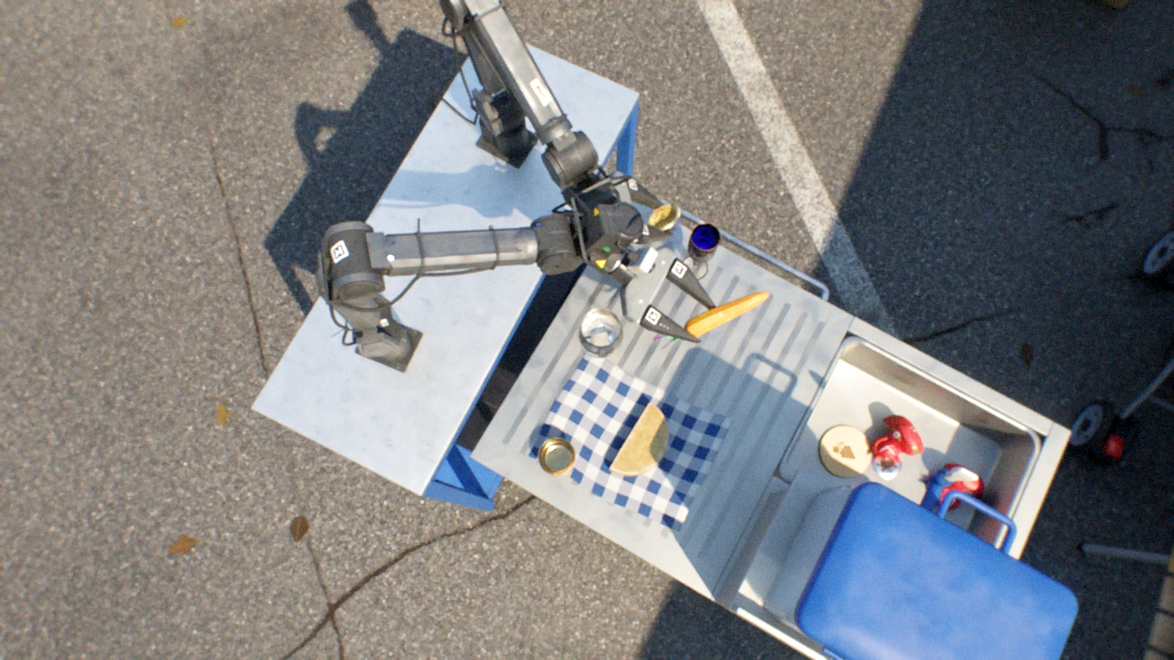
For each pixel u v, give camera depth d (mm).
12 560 2116
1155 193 2437
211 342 2279
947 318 2324
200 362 2263
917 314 2326
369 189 2410
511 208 1441
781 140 2469
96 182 2405
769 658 2074
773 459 1354
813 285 1513
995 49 2564
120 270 2333
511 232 1054
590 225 1075
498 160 1466
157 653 2060
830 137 2474
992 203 2422
